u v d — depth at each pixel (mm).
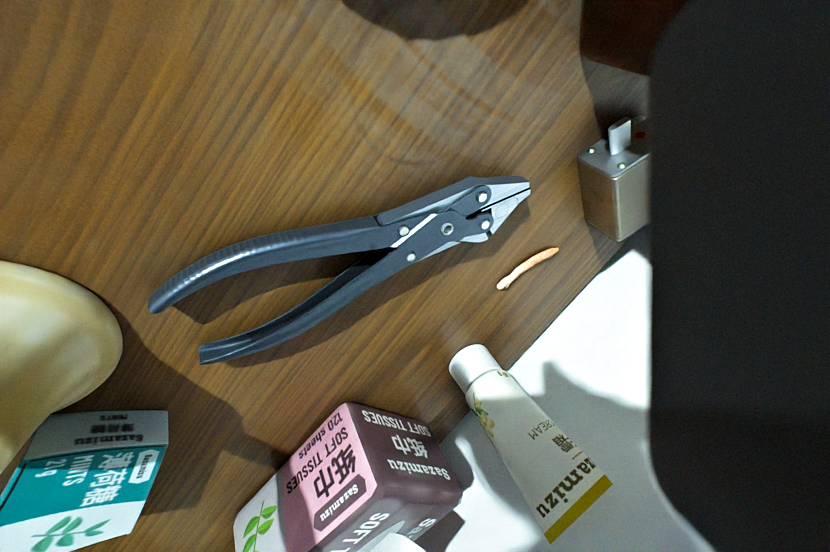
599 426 298
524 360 355
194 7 136
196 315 199
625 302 312
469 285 266
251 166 170
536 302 306
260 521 276
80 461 192
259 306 210
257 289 204
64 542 217
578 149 238
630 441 282
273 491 280
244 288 201
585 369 317
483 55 184
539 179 239
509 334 316
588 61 208
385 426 280
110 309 180
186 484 263
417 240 204
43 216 152
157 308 174
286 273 206
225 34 143
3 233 152
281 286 209
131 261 172
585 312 331
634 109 238
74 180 149
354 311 238
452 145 203
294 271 207
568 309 341
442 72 181
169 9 134
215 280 177
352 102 172
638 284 310
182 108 149
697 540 245
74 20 130
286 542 254
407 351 278
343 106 172
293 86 160
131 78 140
